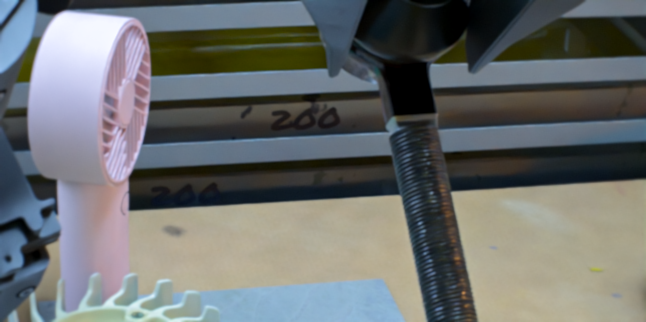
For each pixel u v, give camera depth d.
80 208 0.972
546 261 1.129
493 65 1.280
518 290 1.089
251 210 1.184
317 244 1.139
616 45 1.546
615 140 1.334
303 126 1.290
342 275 1.099
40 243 0.559
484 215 1.193
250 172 1.288
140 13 1.197
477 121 1.325
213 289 1.073
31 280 0.567
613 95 1.344
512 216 1.193
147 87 1.007
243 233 1.150
